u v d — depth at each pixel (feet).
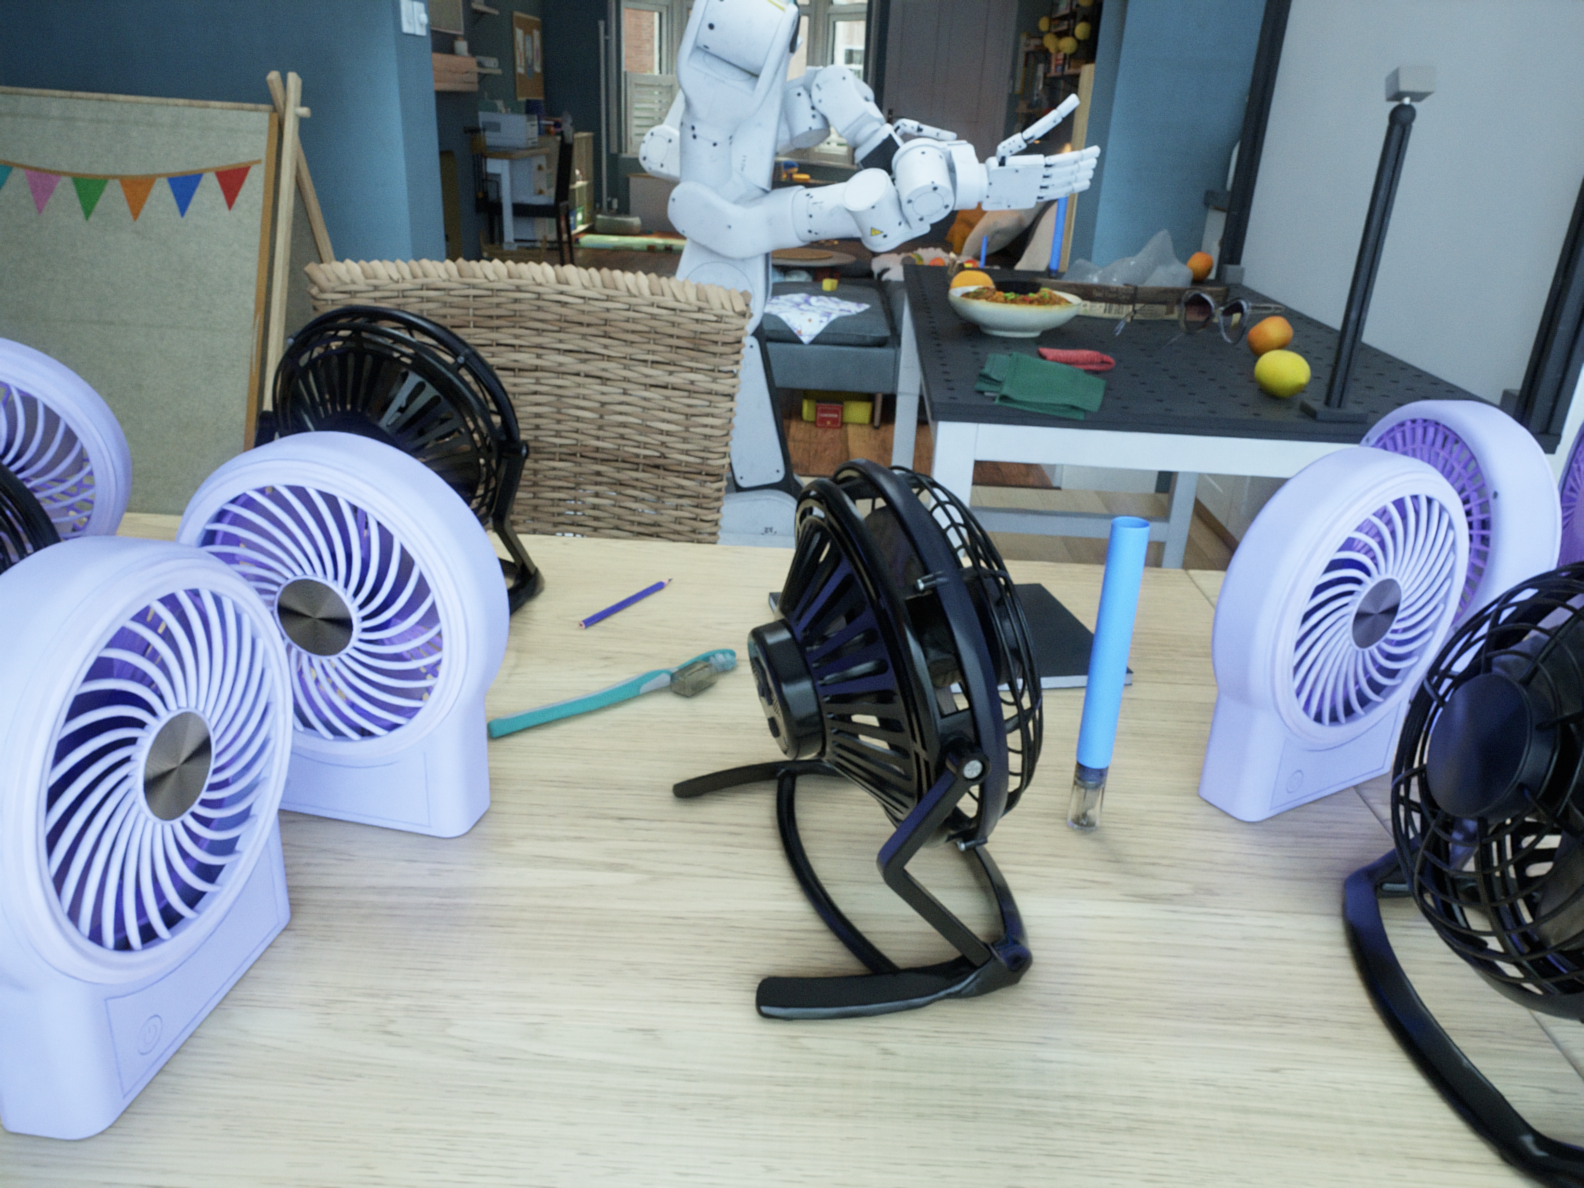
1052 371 4.994
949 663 1.862
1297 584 2.050
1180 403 4.962
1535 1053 1.740
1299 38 7.893
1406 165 6.208
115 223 9.860
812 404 14.841
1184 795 2.341
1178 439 4.832
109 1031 1.475
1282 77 8.154
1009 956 1.798
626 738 2.443
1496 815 1.585
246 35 11.379
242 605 1.630
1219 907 2.014
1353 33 7.023
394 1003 1.716
